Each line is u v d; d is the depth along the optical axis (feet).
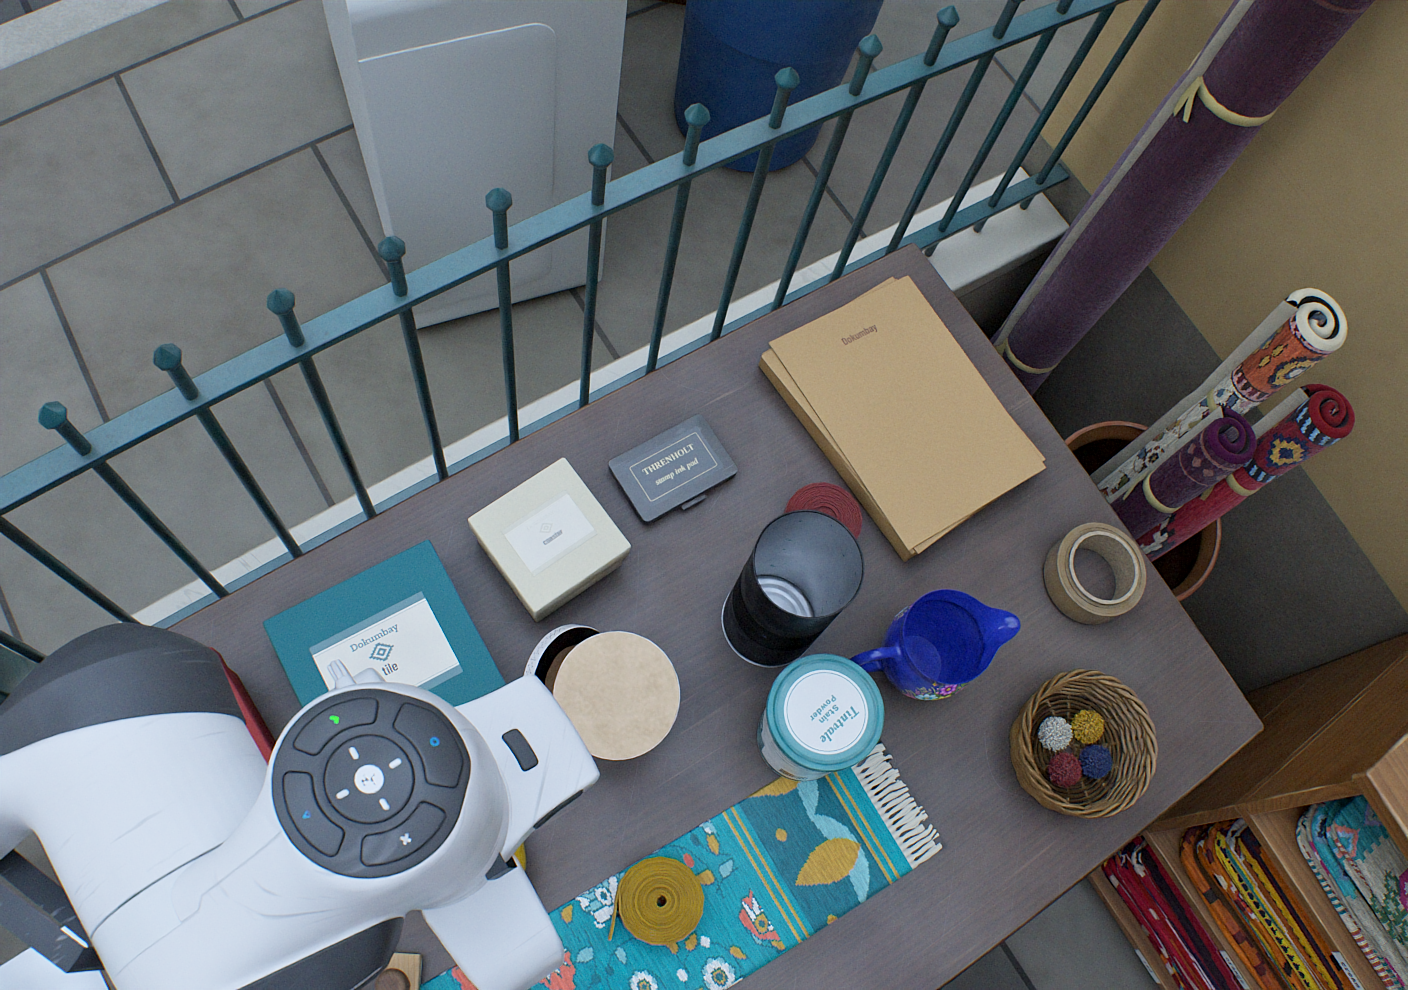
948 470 4.049
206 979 1.243
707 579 3.901
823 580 3.704
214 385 3.119
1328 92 4.229
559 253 6.569
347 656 3.454
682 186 3.719
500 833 1.629
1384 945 4.099
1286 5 3.668
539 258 6.515
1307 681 5.715
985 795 3.777
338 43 6.298
